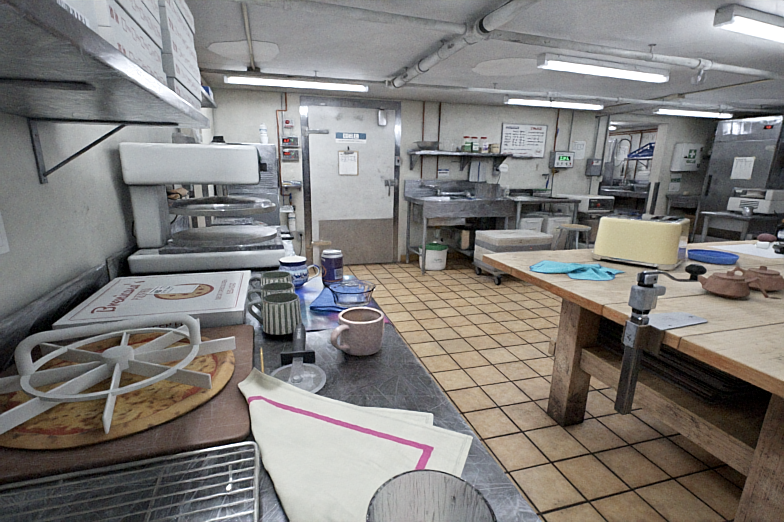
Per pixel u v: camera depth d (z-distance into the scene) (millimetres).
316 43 2474
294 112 4224
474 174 4902
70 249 1046
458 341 2740
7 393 612
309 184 4450
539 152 5143
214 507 414
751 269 1336
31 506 436
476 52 2619
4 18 272
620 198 7036
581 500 1439
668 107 4690
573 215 4724
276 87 3895
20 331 756
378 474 481
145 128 1756
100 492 455
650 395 1438
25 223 862
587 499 1445
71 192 1069
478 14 1970
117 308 917
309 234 4590
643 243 1593
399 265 4826
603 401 2055
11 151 829
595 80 3395
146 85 531
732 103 4449
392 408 621
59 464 481
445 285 4035
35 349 774
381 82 3345
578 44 2204
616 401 1086
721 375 1299
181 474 483
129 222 1491
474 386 2180
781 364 819
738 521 1144
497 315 3233
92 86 511
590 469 1588
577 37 2293
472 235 4671
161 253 1385
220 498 449
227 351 744
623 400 1063
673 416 1358
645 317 1007
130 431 529
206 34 2331
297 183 4339
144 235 1452
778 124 4515
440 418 598
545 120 5066
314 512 408
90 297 989
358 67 3061
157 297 996
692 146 5653
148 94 565
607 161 7676
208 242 1421
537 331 2927
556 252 1886
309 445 532
